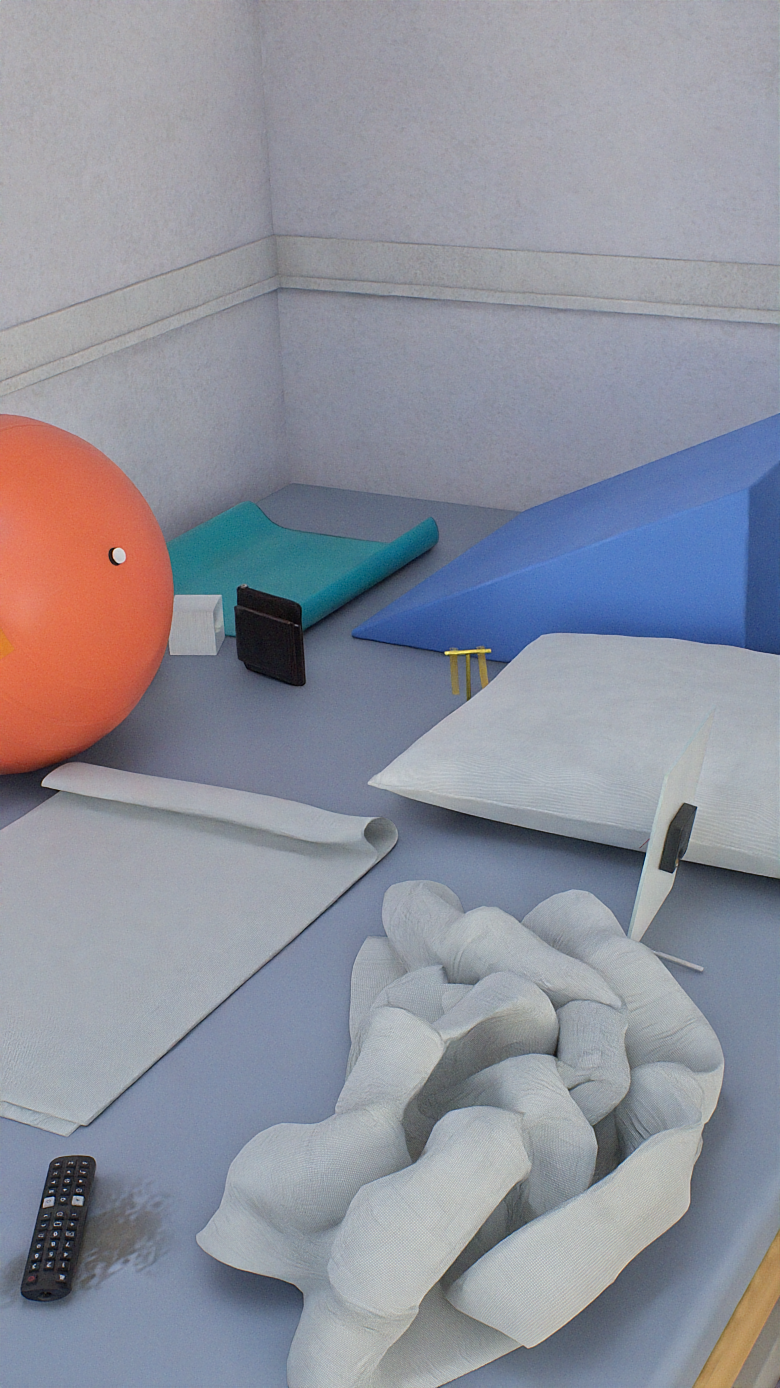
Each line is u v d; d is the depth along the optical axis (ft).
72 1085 6.188
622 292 10.647
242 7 10.978
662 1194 5.181
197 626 9.378
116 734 8.642
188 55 10.609
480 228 10.960
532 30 10.401
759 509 8.430
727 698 7.611
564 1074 5.554
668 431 10.868
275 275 11.613
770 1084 6.067
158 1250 5.477
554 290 10.833
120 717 8.094
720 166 10.186
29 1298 5.263
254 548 10.782
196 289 10.930
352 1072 5.413
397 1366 5.005
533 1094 5.313
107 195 10.185
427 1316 5.170
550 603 8.941
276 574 10.399
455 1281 5.036
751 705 7.554
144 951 6.919
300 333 11.775
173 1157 5.857
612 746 7.392
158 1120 6.029
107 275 10.288
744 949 6.791
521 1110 5.299
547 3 10.309
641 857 7.421
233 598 10.098
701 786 7.153
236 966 6.804
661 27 10.070
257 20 11.125
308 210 11.440
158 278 10.606
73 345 10.057
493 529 10.943
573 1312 4.900
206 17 10.698
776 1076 6.104
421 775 7.574
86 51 9.862
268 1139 5.474
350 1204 5.086
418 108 10.874
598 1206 5.056
